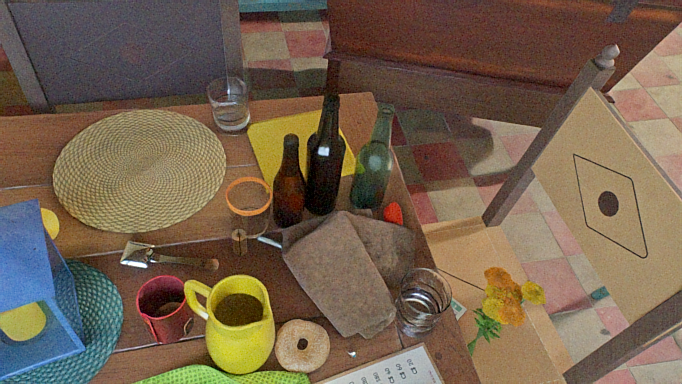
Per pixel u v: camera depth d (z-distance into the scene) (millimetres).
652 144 2372
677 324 952
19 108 2173
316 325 896
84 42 1166
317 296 915
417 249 1030
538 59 1832
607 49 1039
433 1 1702
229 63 1278
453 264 1381
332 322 905
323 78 2456
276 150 1146
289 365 853
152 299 874
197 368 844
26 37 1131
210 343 785
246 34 2595
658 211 963
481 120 2377
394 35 1834
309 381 861
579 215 1140
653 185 968
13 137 1108
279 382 835
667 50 2795
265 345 795
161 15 1162
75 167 1071
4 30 1106
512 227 2034
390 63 1922
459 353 912
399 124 2319
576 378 1187
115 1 1119
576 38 1743
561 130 1168
